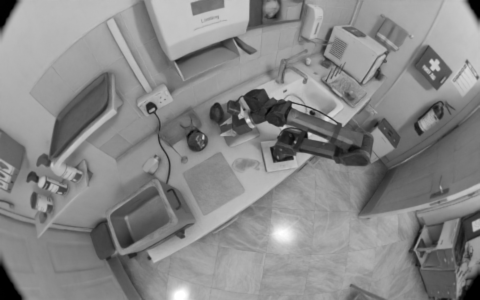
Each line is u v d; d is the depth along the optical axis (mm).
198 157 700
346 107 834
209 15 327
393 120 1206
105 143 576
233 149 716
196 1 273
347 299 874
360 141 334
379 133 1225
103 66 352
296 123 425
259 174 662
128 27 317
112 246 835
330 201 1402
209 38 402
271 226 1326
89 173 591
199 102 818
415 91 815
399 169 1242
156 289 995
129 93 507
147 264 1117
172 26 297
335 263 1104
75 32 196
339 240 1211
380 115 1344
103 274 742
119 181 845
